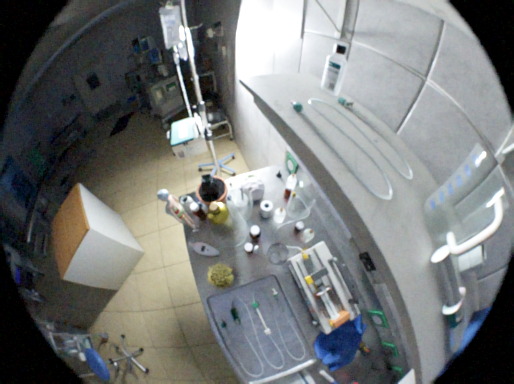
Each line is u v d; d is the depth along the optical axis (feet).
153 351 2.209
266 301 1.432
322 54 1.072
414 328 0.181
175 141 2.178
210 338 2.880
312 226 1.960
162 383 1.381
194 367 2.161
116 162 6.736
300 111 0.775
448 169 0.447
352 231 0.522
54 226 1.809
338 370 0.783
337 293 1.207
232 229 1.939
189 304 3.455
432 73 0.330
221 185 1.957
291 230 1.935
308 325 1.244
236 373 0.868
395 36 0.404
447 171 0.457
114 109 10.915
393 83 0.632
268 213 1.905
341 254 1.696
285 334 1.191
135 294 3.311
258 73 2.484
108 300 2.864
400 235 0.397
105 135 8.700
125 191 5.623
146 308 3.116
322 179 0.632
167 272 3.942
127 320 2.654
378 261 0.385
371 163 0.591
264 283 1.554
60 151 7.545
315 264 1.413
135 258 3.842
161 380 1.468
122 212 5.020
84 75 5.899
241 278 1.593
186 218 1.657
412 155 0.655
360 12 0.481
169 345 2.507
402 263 0.338
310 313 1.331
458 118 0.288
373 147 0.659
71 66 3.837
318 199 1.924
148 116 9.473
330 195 0.609
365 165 0.583
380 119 0.858
